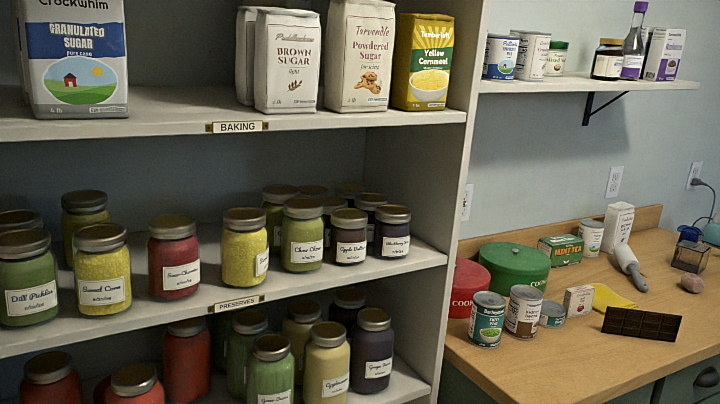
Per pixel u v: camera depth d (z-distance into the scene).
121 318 0.874
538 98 1.706
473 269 1.519
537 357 1.304
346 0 0.928
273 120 0.895
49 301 0.837
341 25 0.937
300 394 1.233
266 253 0.995
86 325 0.850
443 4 1.127
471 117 1.106
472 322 1.326
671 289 1.707
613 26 1.781
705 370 1.501
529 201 1.829
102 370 1.254
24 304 0.814
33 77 0.738
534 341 1.368
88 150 1.103
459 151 1.131
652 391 1.449
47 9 0.722
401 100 1.054
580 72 1.724
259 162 1.296
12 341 0.801
